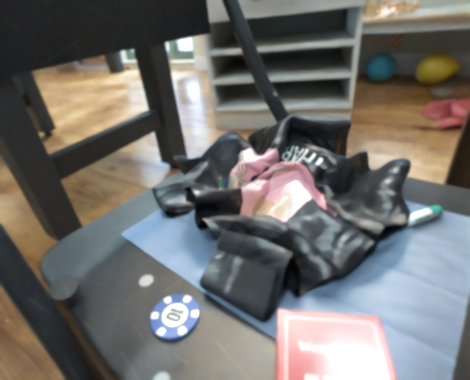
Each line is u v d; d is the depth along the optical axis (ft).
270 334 0.697
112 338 0.734
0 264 0.711
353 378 0.544
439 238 0.893
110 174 4.809
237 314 0.754
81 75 13.626
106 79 12.055
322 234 0.846
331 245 0.825
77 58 1.117
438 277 0.779
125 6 1.190
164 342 0.711
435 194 1.078
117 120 7.215
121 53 13.853
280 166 1.126
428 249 0.862
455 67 6.490
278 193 1.096
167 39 1.356
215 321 0.744
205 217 0.961
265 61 6.440
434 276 0.783
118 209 1.217
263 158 1.129
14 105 2.626
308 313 0.661
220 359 0.663
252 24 6.462
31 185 2.891
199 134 5.852
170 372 0.651
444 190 1.092
